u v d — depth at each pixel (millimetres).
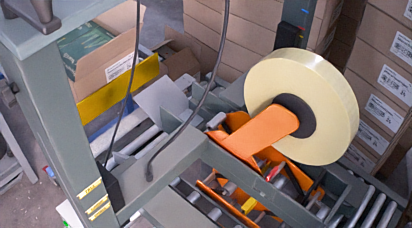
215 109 1071
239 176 916
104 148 1263
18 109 2426
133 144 1269
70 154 550
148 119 2314
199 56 2073
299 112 686
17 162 1870
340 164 1184
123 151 1251
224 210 1093
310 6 973
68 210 1136
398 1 930
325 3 1166
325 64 619
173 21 3033
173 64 2025
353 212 1051
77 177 595
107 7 415
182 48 2157
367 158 1376
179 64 2041
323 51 1492
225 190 1110
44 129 482
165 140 918
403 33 969
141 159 883
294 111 696
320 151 707
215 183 1258
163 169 861
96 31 1460
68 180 583
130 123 1332
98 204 691
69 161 557
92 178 630
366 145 1353
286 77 667
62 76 455
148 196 851
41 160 2130
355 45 1174
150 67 1507
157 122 1101
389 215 1020
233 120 998
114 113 2360
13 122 2347
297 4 996
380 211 1138
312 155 733
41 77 429
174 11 3140
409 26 939
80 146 558
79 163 579
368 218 1025
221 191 1116
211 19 2132
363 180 1121
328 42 1504
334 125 639
